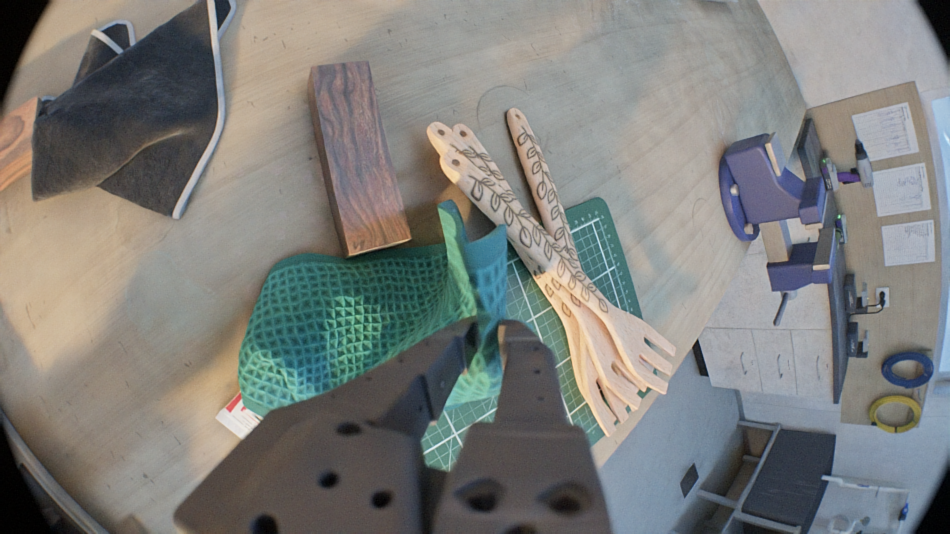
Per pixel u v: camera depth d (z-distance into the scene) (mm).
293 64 229
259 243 215
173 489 165
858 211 1115
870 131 916
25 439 99
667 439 1804
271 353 176
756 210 489
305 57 234
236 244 208
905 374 1078
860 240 1155
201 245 196
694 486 1968
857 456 1473
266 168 220
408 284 252
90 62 136
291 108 229
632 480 1651
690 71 508
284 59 226
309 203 233
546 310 315
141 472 155
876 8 619
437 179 280
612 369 334
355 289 217
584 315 303
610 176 374
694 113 491
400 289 245
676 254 424
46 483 97
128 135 149
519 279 304
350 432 54
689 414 1921
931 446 908
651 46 455
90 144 130
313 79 208
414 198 270
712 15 628
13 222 113
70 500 110
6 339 103
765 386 1538
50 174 112
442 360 94
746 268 1374
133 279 170
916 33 513
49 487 98
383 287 234
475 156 262
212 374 193
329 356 206
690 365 1932
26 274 120
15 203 113
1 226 105
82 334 146
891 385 1173
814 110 1097
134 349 167
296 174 230
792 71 1095
